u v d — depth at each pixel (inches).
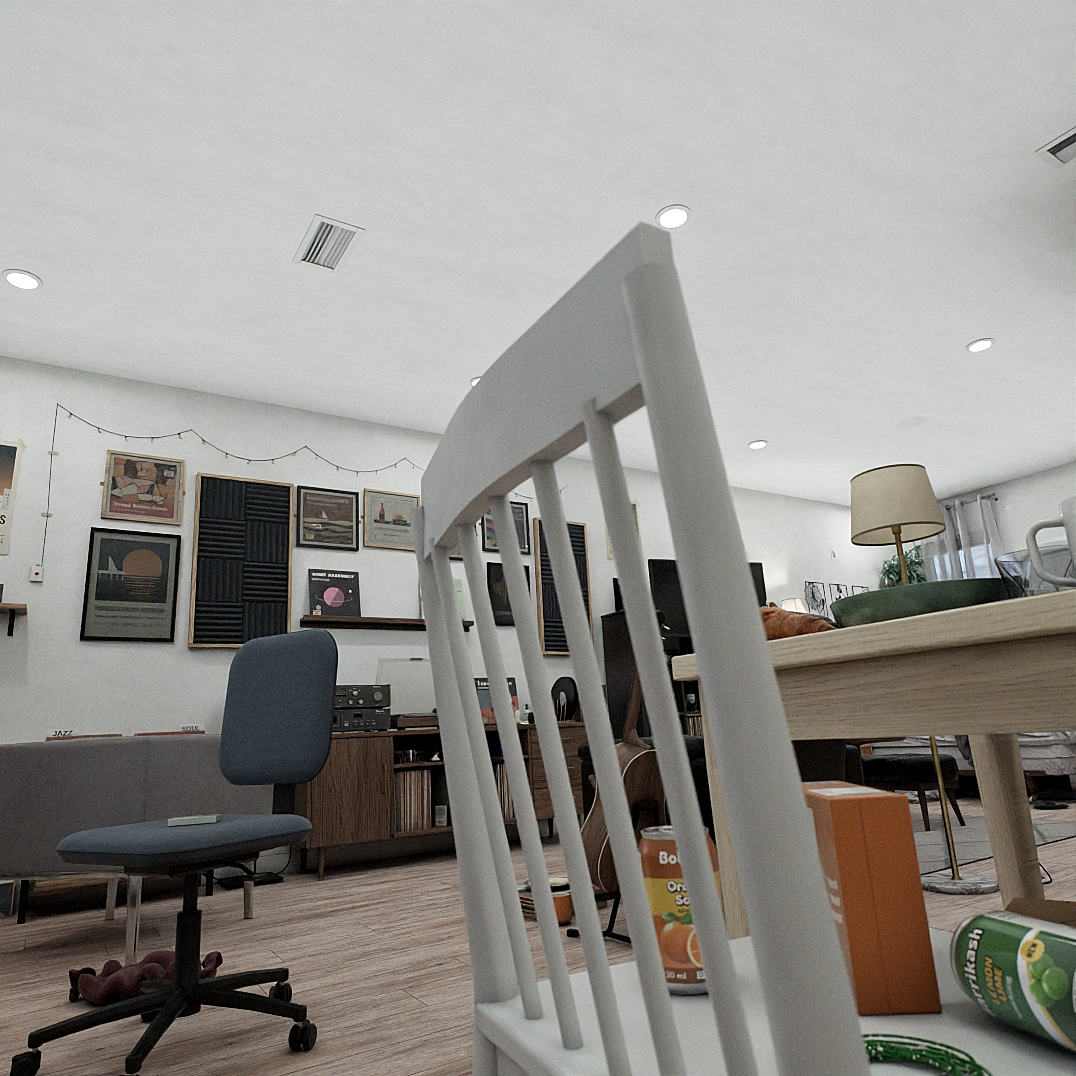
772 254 137.91
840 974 11.06
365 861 172.66
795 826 11.34
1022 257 143.15
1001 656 26.76
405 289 142.25
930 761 172.50
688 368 12.76
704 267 140.67
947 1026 19.27
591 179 116.67
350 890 139.41
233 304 143.93
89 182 111.55
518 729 183.49
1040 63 100.24
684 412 12.57
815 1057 10.74
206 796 111.31
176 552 166.12
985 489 290.01
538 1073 18.93
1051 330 171.55
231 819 75.12
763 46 95.40
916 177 120.22
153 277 134.48
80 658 152.65
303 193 116.19
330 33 90.40
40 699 147.55
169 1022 63.81
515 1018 21.49
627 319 13.91
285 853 164.27
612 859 98.60
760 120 107.09
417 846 179.81
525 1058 19.67
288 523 180.14
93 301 140.52
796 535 283.29
